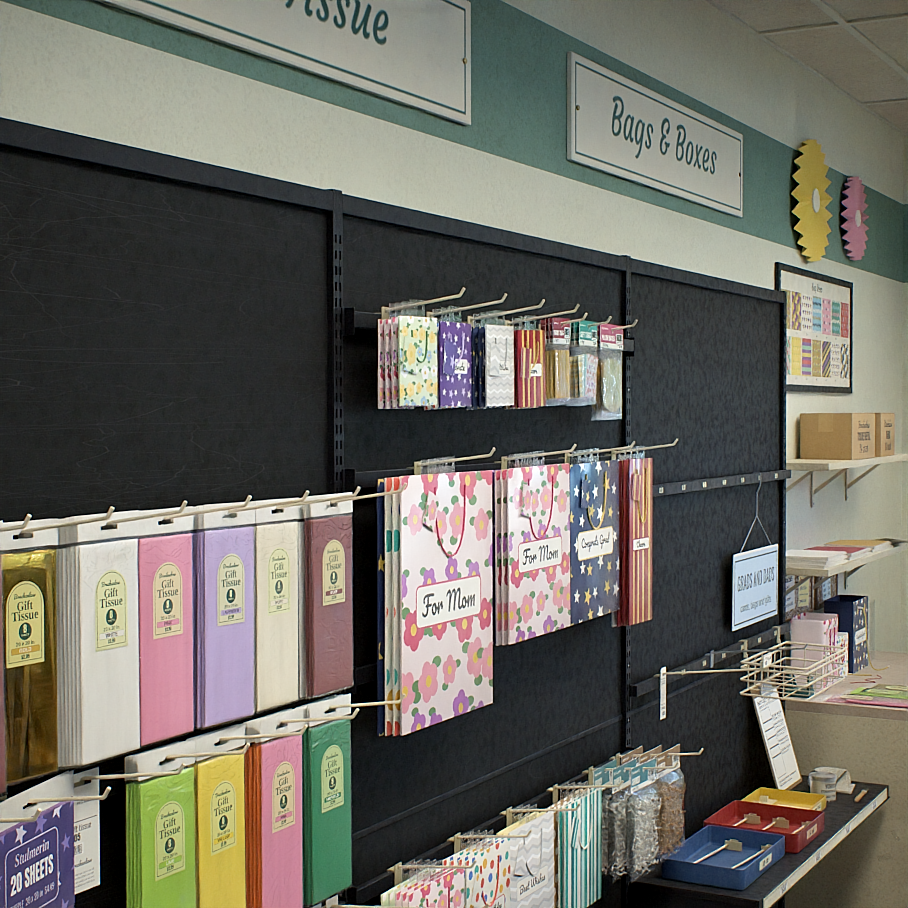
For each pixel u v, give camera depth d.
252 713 2.205
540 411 3.188
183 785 2.069
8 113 1.985
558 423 3.265
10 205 1.881
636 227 3.843
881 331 6.064
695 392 3.995
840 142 5.504
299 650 2.355
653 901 3.579
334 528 2.385
